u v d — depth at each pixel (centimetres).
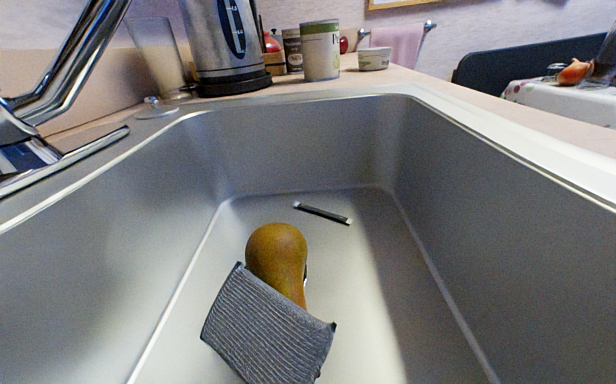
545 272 15.8
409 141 36.5
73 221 19.6
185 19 45.1
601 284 13.1
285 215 41.4
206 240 37.8
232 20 44.6
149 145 29.1
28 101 20.3
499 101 29.7
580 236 13.9
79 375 18.9
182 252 32.6
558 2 111.6
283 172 45.5
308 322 20.3
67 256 18.9
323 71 52.7
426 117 31.0
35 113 20.7
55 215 18.5
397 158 40.9
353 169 45.2
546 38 118.8
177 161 34.3
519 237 17.6
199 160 40.1
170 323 26.9
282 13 111.1
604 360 13.2
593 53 116.1
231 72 48.0
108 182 23.1
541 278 16.1
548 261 15.6
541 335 16.3
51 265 17.9
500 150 19.2
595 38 113.0
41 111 20.8
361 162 44.5
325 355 19.6
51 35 38.1
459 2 110.0
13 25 33.9
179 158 34.8
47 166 21.7
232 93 49.0
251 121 40.7
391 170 42.9
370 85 43.3
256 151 43.4
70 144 25.4
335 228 37.6
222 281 31.0
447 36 117.0
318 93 42.2
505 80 121.0
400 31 108.4
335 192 45.9
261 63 51.9
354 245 34.2
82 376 19.1
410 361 21.8
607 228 12.7
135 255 24.9
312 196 45.5
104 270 21.5
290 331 20.5
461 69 118.0
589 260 13.5
